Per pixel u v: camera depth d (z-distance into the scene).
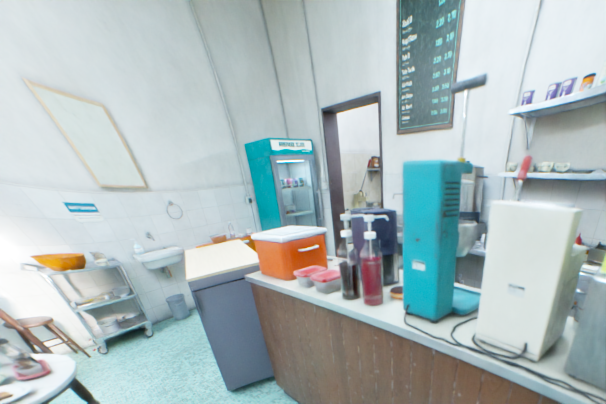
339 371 1.520
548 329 0.812
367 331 1.222
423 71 2.293
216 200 3.429
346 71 2.726
